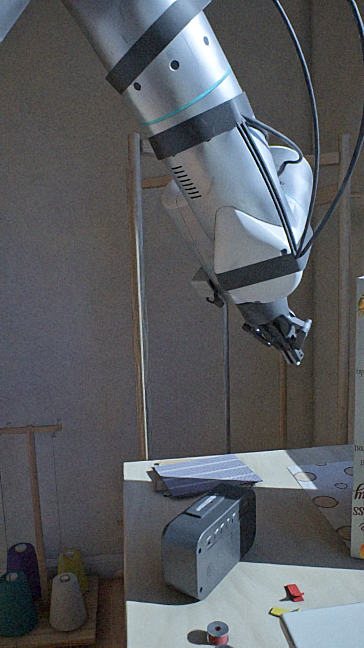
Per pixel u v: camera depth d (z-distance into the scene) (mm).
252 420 1742
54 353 1633
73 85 1536
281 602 509
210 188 513
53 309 1615
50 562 1714
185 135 476
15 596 1417
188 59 443
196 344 1685
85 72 1535
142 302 1053
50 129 1544
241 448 1750
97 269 1615
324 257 1597
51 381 1643
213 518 532
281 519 671
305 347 1731
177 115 467
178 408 1705
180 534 511
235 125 475
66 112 1543
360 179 1328
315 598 512
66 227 1587
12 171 1546
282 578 547
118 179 1588
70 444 1677
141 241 1038
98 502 1714
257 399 1734
